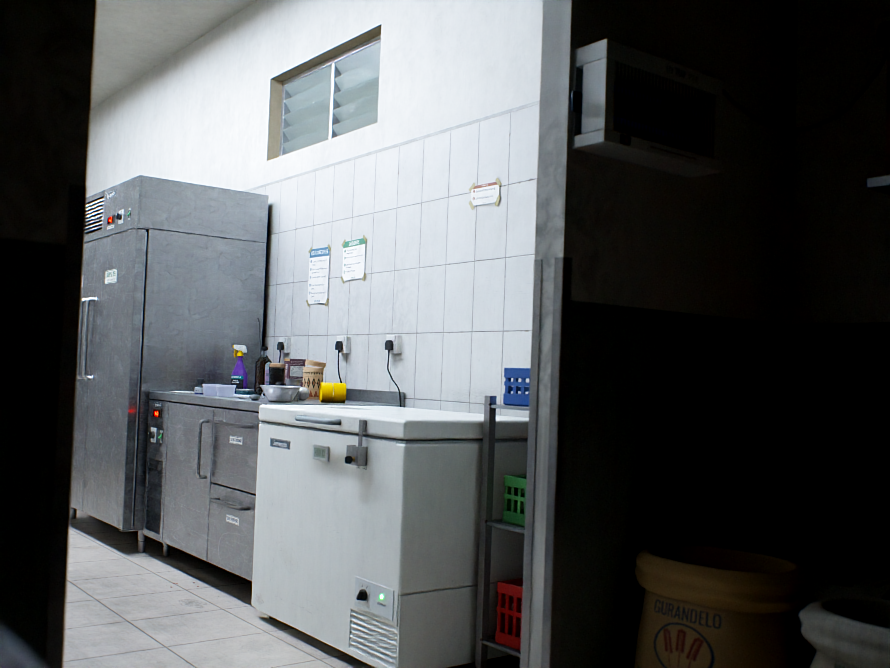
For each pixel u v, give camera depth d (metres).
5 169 1.474
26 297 1.491
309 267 5.110
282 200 5.419
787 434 2.773
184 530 4.526
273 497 3.715
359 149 4.778
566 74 2.240
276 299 5.412
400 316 4.408
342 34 4.976
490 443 3.147
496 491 3.254
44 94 1.510
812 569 2.348
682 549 2.321
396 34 4.563
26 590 1.487
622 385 2.337
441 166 4.214
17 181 1.484
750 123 2.674
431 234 4.247
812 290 2.738
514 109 3.837
